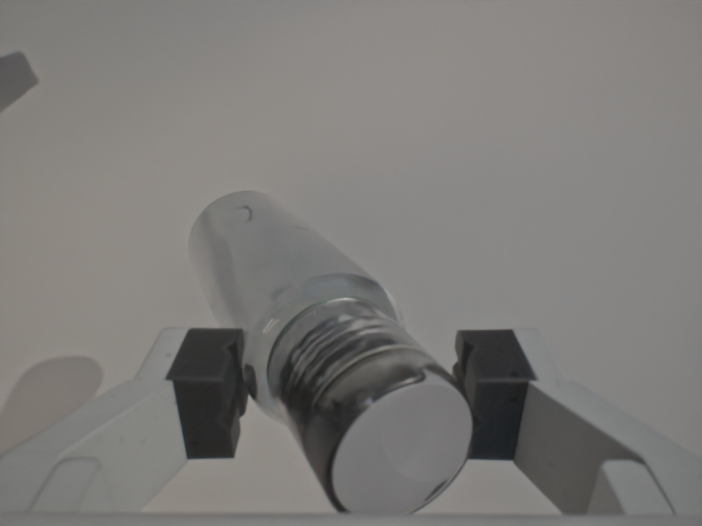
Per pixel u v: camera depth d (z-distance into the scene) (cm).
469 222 27.5
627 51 27.8
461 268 27.3
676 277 26.2
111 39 30.9
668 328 25.9
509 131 27.9
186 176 29.4
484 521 5.3
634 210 26.8
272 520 5.3
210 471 27.3
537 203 27.3
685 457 6.9
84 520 5.3
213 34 30.3
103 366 28.6
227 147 29.4
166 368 8.8
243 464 27.2
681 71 27.4
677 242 26.4
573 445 7.9
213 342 9.4
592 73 27.9
